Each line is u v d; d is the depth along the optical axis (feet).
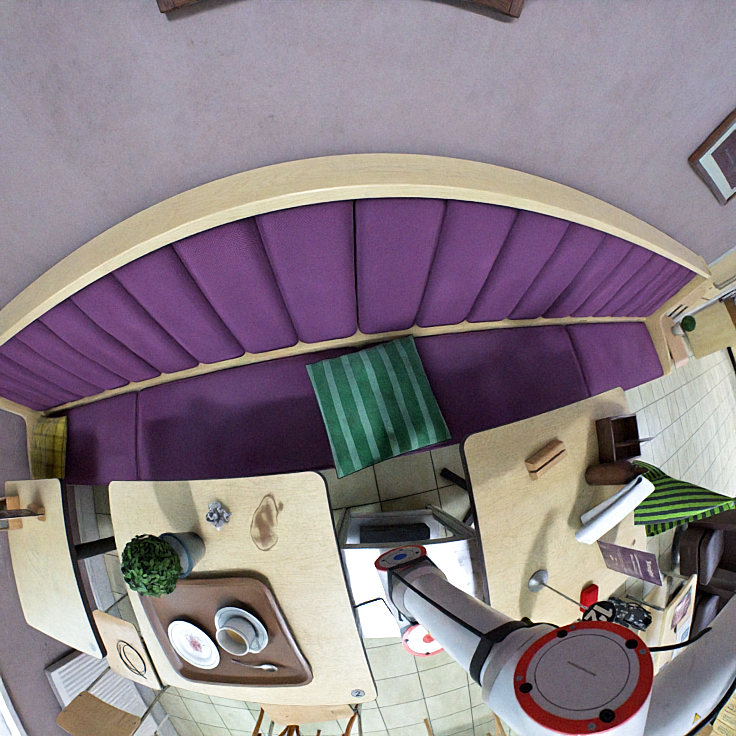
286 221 1.362
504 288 2.470
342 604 1.414
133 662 1.303
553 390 3.013
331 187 1.095
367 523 3.336
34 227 0.556
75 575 1.015
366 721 2.392
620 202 1.579
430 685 2.805
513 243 1.863
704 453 4.722
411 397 2.490
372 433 2.360
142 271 1.257
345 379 2.468
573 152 1.169
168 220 0.995
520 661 0.394
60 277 0.852
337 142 1.175
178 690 2.018
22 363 1.131
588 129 0.920
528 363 3.091
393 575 1.344
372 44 0.553
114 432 2.348
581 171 1.339
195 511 1.491
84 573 2.141
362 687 1.165
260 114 0.839
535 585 1.479
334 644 1.296
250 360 2.816
